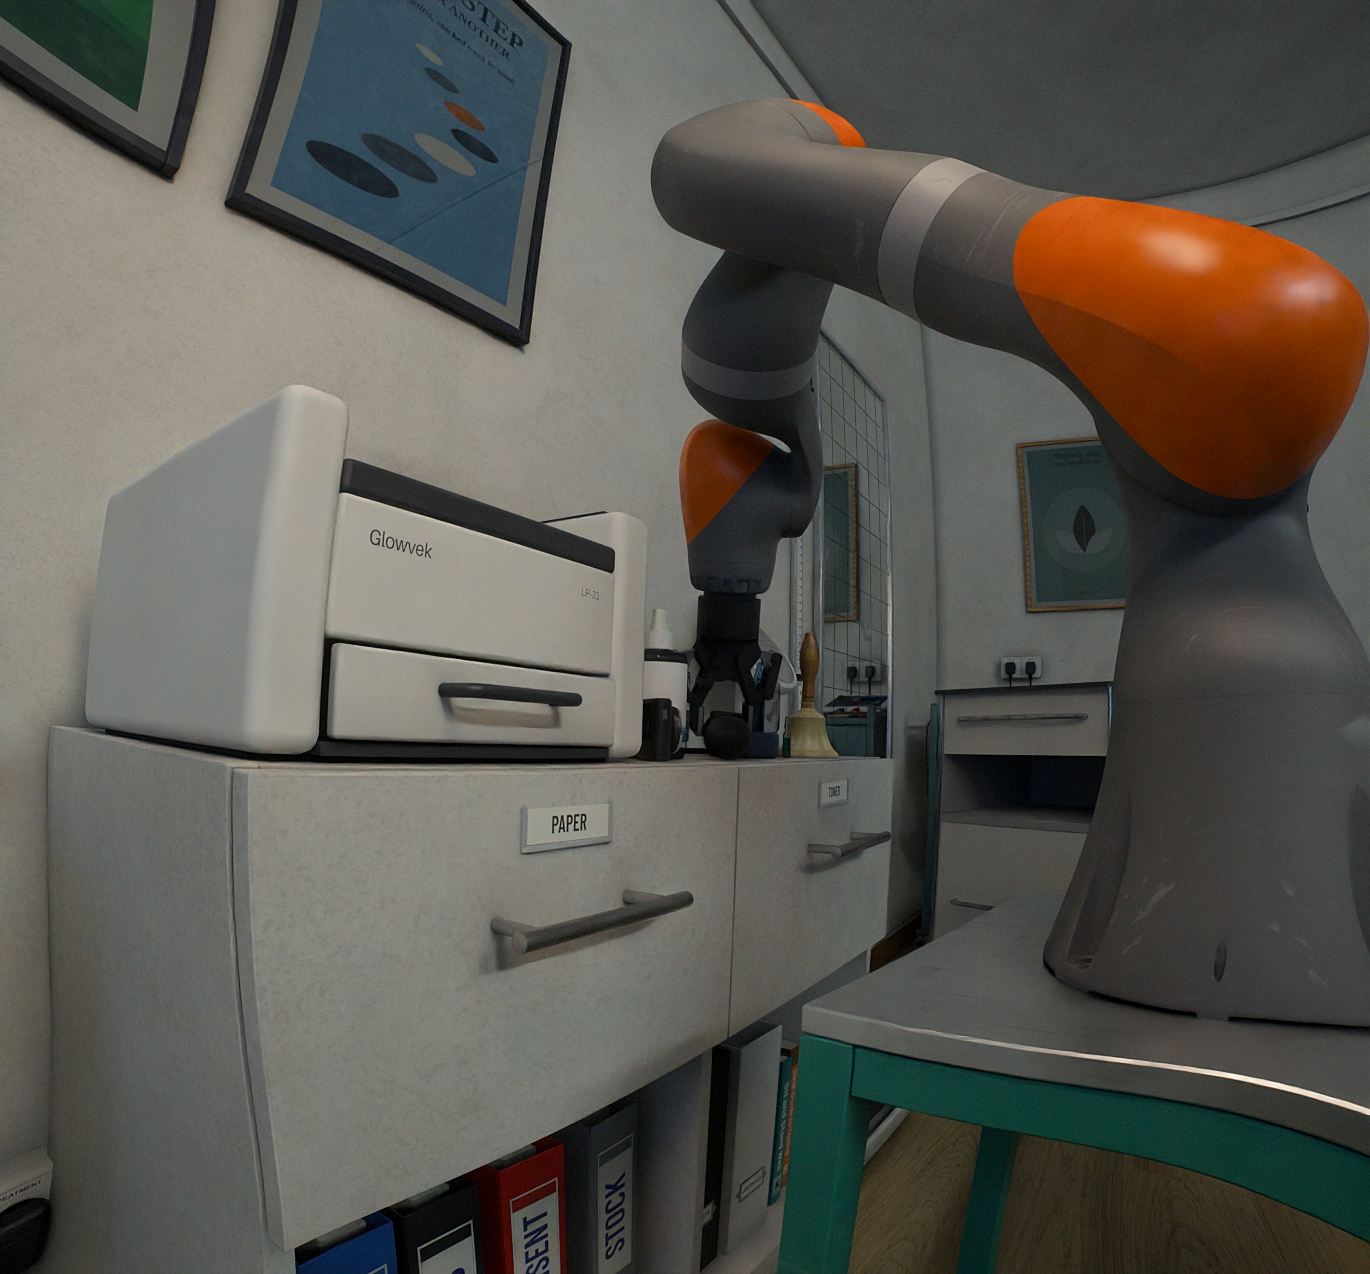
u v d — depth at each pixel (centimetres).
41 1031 53.9
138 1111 40.1
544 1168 54.4
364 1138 34.2
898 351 287.3
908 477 284.6
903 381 289.4
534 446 116.1
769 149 50.1
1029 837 146.3
